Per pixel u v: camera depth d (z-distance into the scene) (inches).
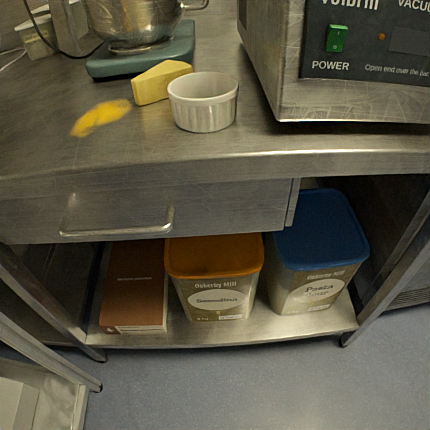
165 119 15.19
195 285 27.33
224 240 28.82
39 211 15.71
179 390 36.46
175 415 34.08
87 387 32.20
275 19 10.82
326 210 31.03
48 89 20.06
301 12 9.47
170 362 39.24
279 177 13.83
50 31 34.47
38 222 16.38
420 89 11.68
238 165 13.19
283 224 17.70
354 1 8.95
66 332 29.54
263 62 14.42
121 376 37.67
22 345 21.40
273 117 14.95
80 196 15.10
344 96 12.07
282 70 11.24
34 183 13.10
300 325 33.88
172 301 36.78
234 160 12.98
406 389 33.81
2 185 12.98
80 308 36.01
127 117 15.61
